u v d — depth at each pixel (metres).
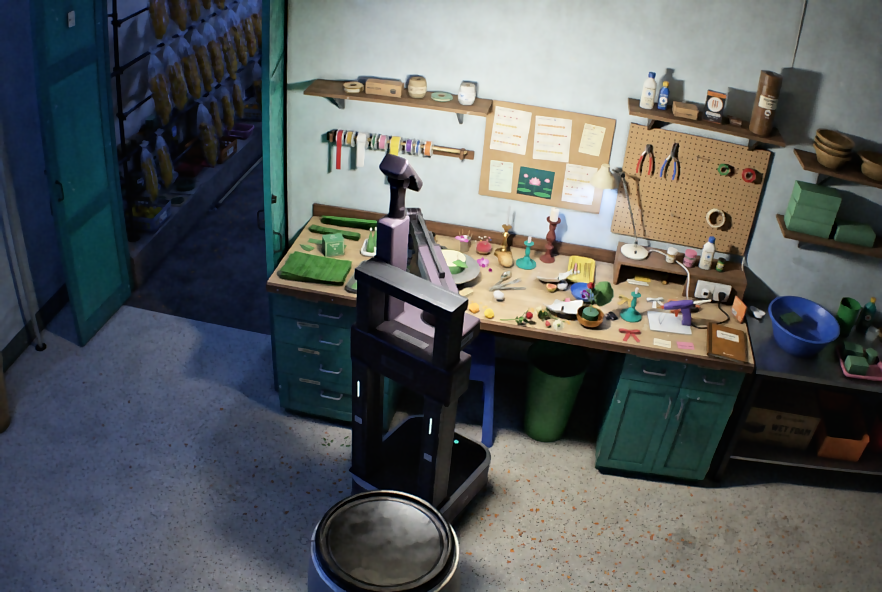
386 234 2.869
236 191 6.143
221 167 5.953
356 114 3.774
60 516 3.271
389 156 2.768
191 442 3.819
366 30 3.530
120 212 4.555
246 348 4.504
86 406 3.933
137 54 5.270
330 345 3.727
